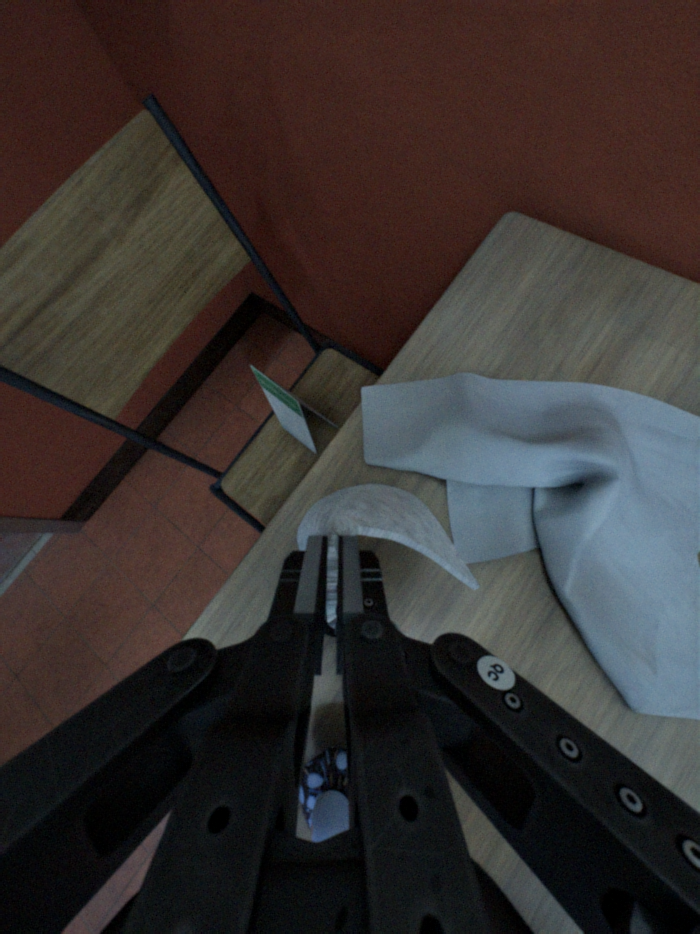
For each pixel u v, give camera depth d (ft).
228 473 2.178
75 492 3.600
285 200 2.157
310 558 0.309
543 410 1.013
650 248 1.151
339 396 2.197
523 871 0.788
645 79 0.855
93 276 1.316
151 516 3.835
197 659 0.201
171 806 0.190
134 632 3.543
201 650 0.207
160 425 3.994
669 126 0.895
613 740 0.822
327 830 0.664
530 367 1.076
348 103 1.376
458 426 0.959
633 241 1.164
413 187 1.513
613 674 0.807
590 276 1.122
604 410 0.985
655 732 0.814
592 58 0.879
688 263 1.120
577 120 0.995
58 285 1.254
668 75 0.828
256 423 3.929
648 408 0.989
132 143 1.208
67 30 1.876
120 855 0.168
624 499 0.891
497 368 1.091
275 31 1.318
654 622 0.849
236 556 3.583
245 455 2.191
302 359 4.048
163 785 0.190
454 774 0.208
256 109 1.692
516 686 0.192
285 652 0.208
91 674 3.502
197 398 4.127
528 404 1.028
